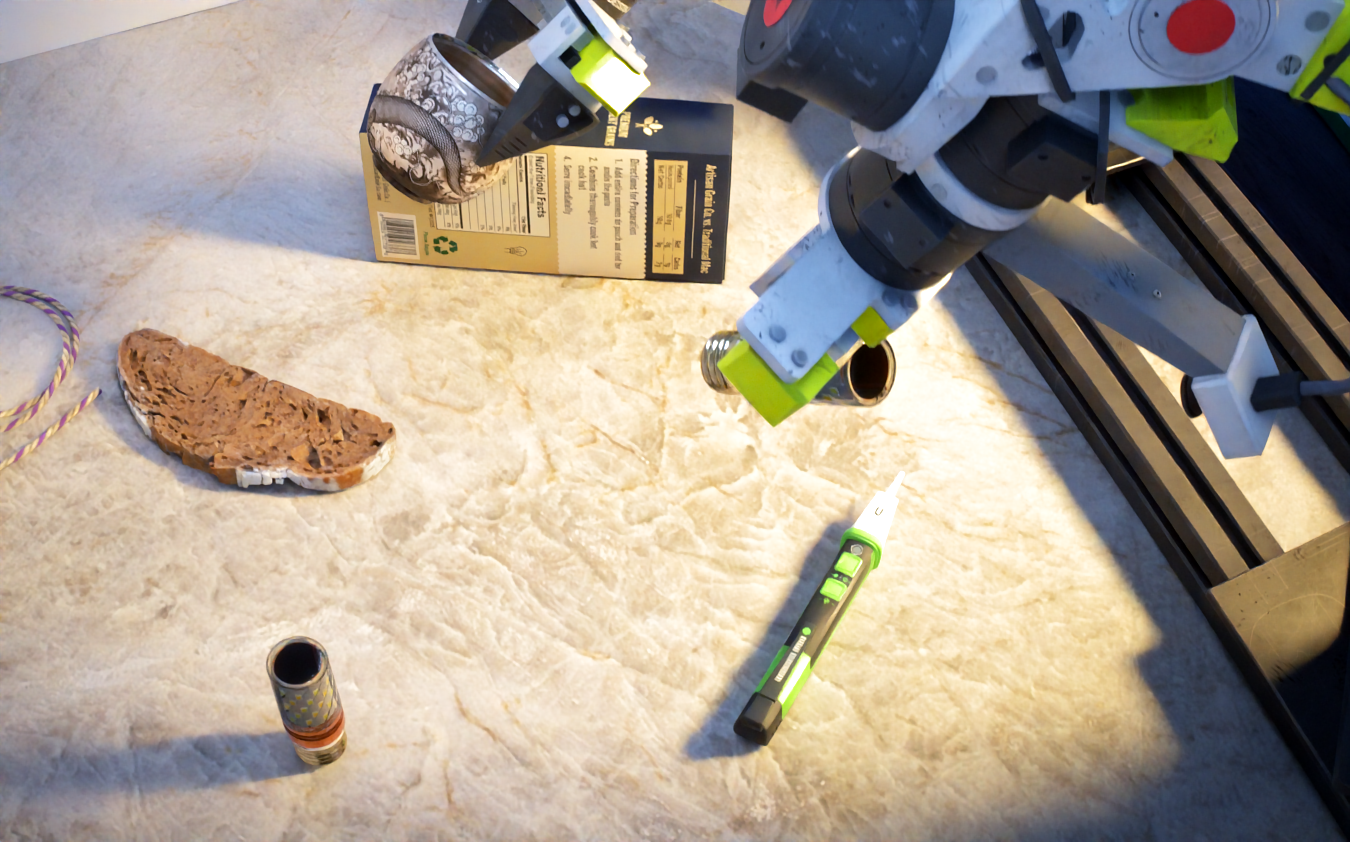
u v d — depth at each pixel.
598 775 0.809
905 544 0.899
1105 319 0.569
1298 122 1.980
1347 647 0.776
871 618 0.867
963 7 0.516
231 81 1.195
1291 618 0.793
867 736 0.816
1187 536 0.851
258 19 1.243
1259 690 0.806
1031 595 0.870
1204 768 0.785
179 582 0.899
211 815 0.798
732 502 0.926
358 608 0.886
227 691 0.850
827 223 0.604
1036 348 0.974
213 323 1.034
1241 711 0.806
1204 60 0.480
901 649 0.852
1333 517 0.888
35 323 1.038
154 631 0.877
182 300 1.048
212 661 0.863
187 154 1.143
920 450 0.944
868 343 0.608
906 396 0.972
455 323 1.028
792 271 0.585
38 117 1.176
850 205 0.595
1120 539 0.891
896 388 0.977
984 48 0.489
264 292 1.051
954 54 0.500
